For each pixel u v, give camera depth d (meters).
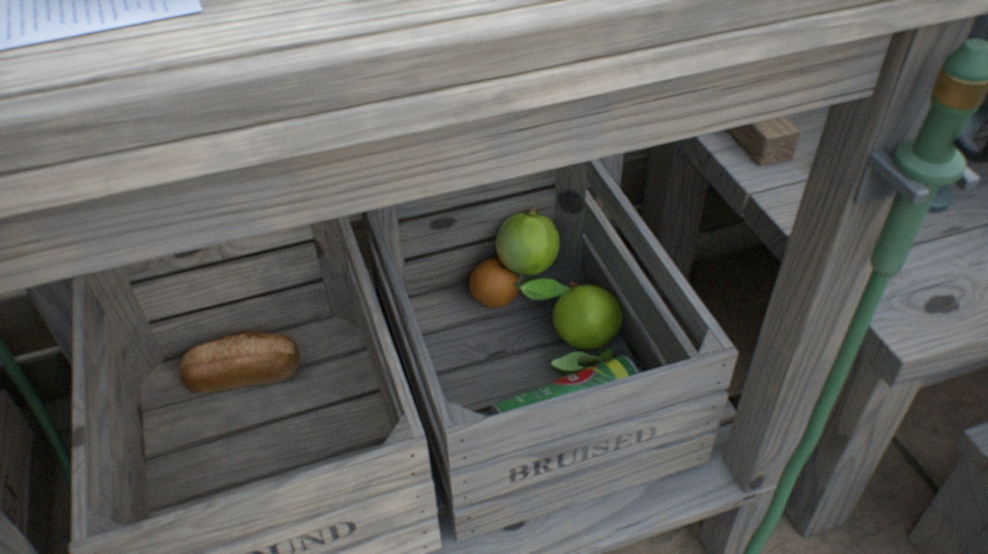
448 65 0.434
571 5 0.447
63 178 0.405
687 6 0.459
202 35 0.492
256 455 1.016
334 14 0.508
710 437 0.956
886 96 0.600
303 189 0.498
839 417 0.993
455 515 0.887
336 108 0.429
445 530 0.953
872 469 1.065
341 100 0.426
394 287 0.926
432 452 0.955
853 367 0.942
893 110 0.610
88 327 0.911
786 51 0.506
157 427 1.048
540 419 0.817
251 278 1.086
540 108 0.516
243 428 1.048
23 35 0.491
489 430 0.801
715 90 0.555
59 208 0.454
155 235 0.486
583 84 0.471
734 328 1.434
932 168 0.597
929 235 0.975
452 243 1.164
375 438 1.030
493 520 0.921
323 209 0.513
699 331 0.903
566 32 0.444
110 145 0.402
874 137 0.624
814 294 0.746
